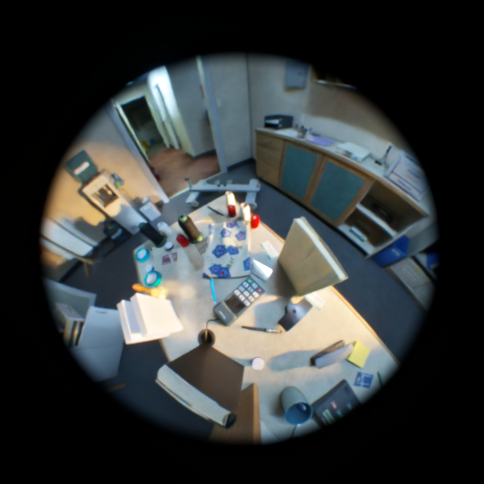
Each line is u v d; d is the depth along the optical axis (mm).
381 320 852
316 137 1052
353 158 782
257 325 410
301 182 1377
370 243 1170
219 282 501
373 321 868
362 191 864
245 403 226
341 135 969
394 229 846
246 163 2434
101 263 1511
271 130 1259
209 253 560
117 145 1020
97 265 1500
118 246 1633
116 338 885
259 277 491
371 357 286
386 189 904
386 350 282
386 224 882
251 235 603
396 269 955
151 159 3553
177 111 1868
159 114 2637
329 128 1014
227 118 1553
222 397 165
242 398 256
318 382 286
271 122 1236
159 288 475
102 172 1002
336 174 979
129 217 1489
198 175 2380
